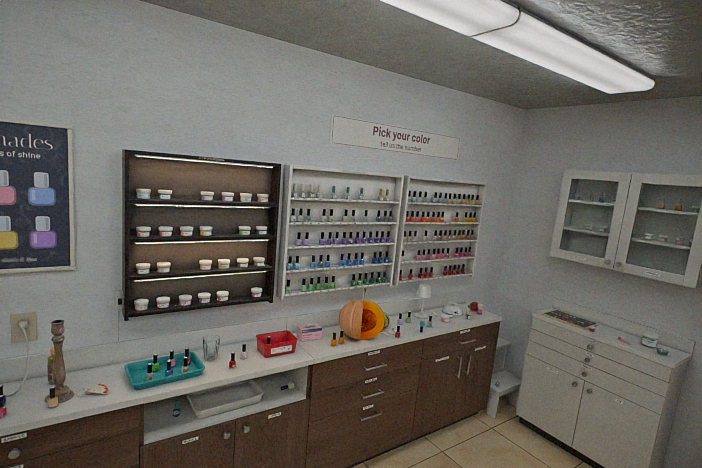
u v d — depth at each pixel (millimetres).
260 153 2058
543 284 3143
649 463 2333
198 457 1794
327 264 2350
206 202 1855
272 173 2087
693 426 2395
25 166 1535
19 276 1591
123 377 1727
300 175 2195
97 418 1528
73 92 1582
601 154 2784
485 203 3170
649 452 2331
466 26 1463
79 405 1514
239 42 1901
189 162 1860
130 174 1734
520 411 3002
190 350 2020
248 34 1918
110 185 1710
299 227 2250
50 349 1616
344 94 2273
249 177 2035
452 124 2804
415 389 2561
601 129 2781
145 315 1794
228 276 2067
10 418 1409
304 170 2203
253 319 2206
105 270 1757
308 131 2188
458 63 2133
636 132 2610
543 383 2851
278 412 1995
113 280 1782
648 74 2027
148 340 1896
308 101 2156
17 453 1378
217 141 1927
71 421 1479
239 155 1999
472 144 2959
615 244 2542
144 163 1756
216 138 1922
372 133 2428
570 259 2774
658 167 2516
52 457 1465
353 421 2300
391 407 2463
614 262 2555
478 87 2630
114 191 1722
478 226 3067
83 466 1530
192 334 2010
